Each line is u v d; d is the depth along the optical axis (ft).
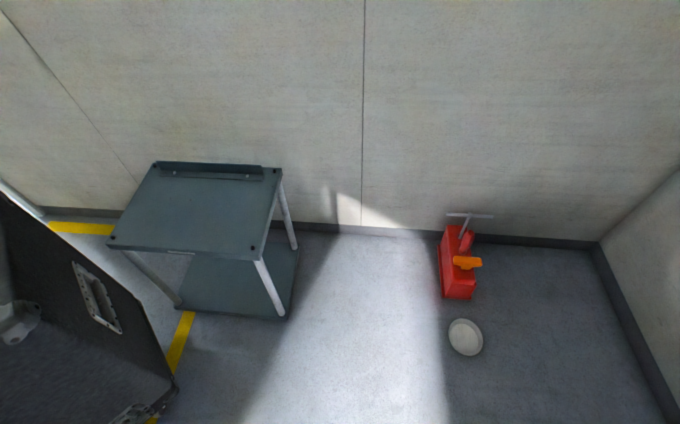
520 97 2.623
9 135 3.708
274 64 2.663
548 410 3.113
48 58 2.886
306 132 3.166
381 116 2.923
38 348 1.821
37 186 4.415
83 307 2.282
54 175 4.183
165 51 2.690
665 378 3.048
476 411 3.135
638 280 3.335
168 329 3.785
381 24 2.329
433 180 3.452
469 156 3.147
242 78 2.796
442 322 3.640
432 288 3.879
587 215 3.571
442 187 3.515
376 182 3.581
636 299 3.352
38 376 1.924
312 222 4.303
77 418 2.341
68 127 3.499
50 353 1.890
